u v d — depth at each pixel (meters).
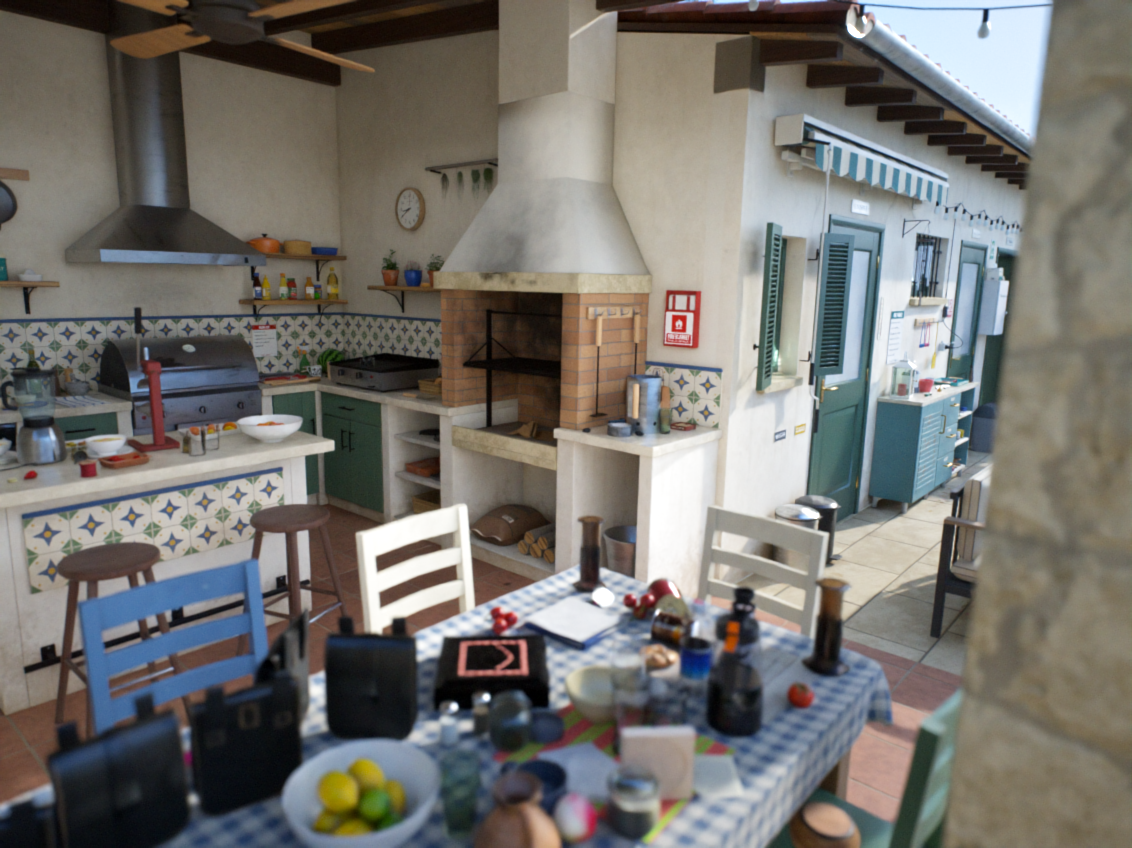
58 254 4.676
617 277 3.936
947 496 6.167
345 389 5.180
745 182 3.766
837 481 5.307
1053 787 0.972
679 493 3.795
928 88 4.359
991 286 7.558
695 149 3.903
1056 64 0.874
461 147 5.051
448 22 4.707
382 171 5.645
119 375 4.614
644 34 4.015
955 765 1.050
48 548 2.906
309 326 6.007
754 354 4.091
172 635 1.834
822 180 4.435
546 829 1.182
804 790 1.561
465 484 4.664
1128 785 0.917
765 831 1.427
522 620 2.089
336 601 3.964
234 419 5.044
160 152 4.755
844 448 5.321
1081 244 0.880
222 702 1.269
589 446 3.986
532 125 4.088
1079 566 0.922
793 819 1.567
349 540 4.881
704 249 3.942
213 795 1.298
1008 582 0.976
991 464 0.974
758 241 3.951
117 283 4.945
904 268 5.737
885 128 5.062
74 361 4.810
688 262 4.015
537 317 4.706
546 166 4.060
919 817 1.305
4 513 2.792
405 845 1.253
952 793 1.058
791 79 3.980
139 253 4.452
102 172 4.794
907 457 5.593
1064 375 0.907
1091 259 0.875
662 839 1.277
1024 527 0.956
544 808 1.283
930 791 1.361
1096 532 0.906
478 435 4.358
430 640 1.959
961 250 6.797
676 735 1.349
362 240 5.922
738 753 1.515
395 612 2.280
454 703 1.524
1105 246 0.865
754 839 1.392
